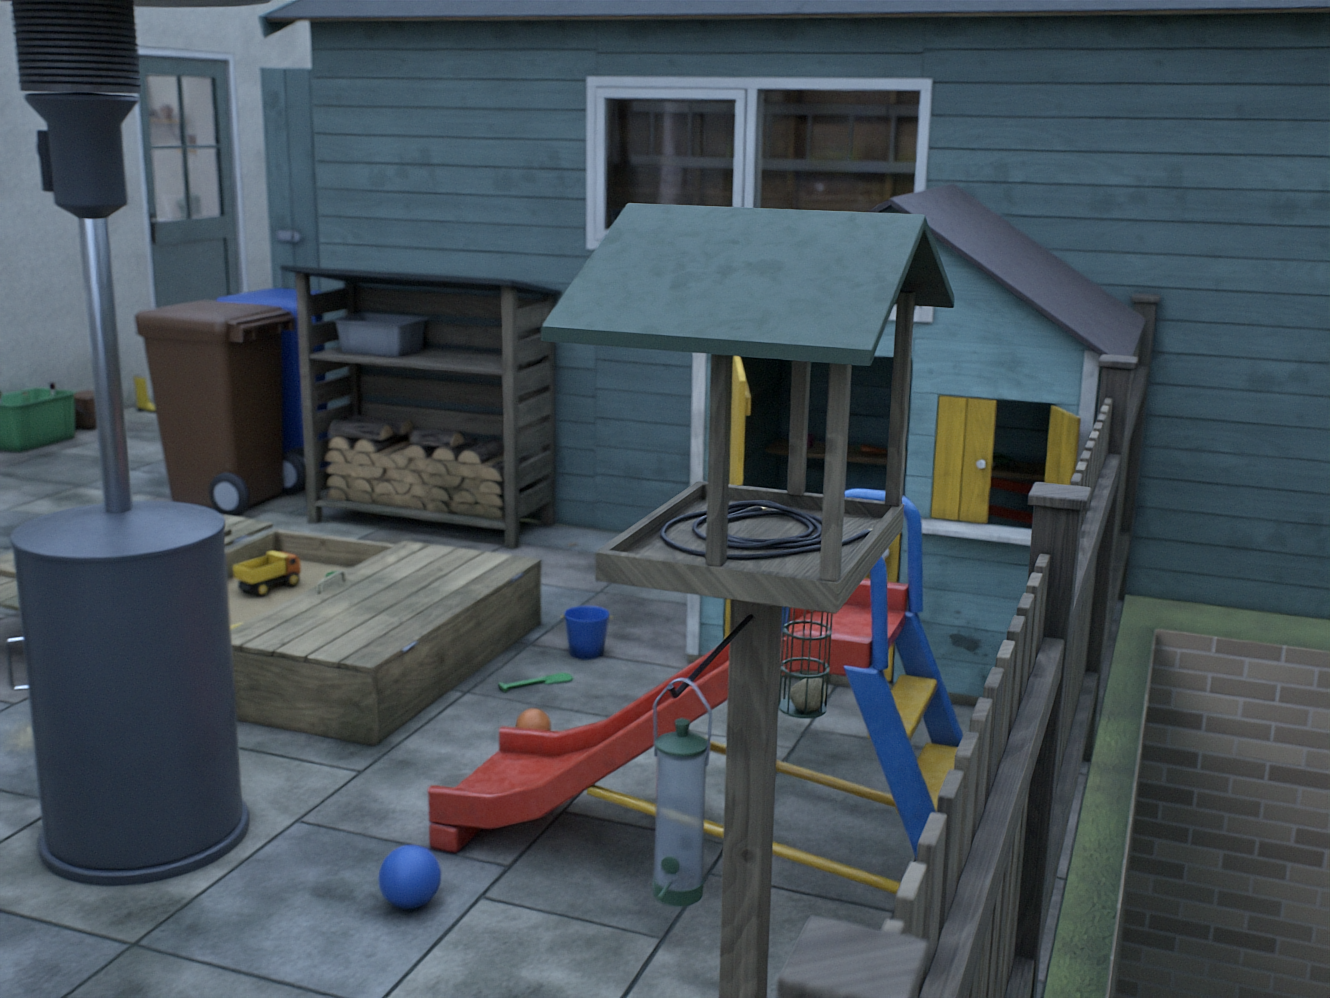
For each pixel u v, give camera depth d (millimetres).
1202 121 4973
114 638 3179
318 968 3011
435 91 5977
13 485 6755
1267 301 5039
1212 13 4771
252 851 3478
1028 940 2605
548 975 2997
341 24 6057
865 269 1699
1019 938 2611
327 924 3173
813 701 2296
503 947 3095
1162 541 5365
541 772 3646
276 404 6495
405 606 4485
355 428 6144
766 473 5292
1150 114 5028
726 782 2040
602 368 6011
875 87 5331
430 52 5941
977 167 5277
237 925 3165
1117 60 5022
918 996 1491
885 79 5312
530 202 5946
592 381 6042
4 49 7394
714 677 3104
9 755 3970
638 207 1899
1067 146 5148
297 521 6247
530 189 5929
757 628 1964
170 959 3037
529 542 5996
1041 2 5025
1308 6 4656
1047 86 5125
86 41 2960
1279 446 5140
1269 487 5184
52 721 3257
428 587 4666
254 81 9307
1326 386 5038
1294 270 4983
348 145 6184
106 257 3168
